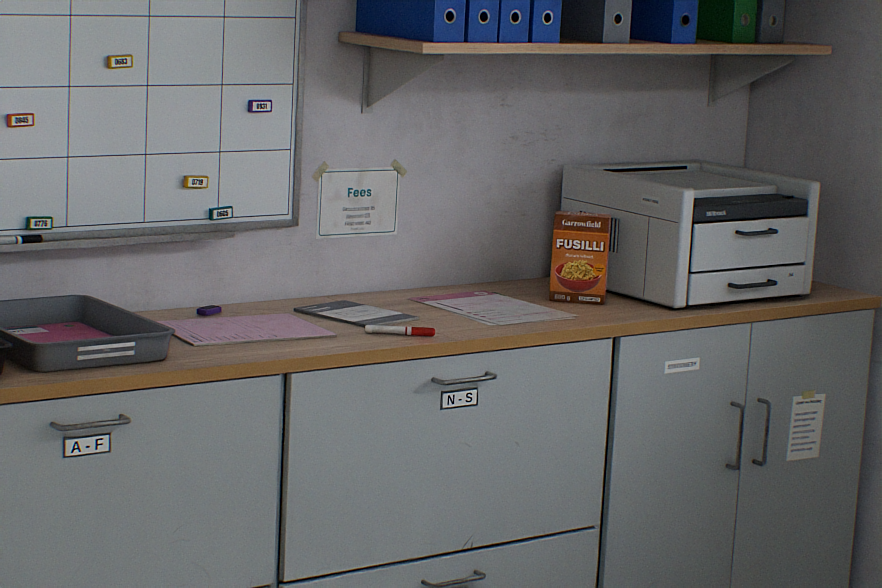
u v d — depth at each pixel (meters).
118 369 3.506
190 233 4.029
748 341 4.378
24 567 3.418
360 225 4.311
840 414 4.603
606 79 4.652
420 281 4.436
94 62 3.854
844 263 4.730
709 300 4.337
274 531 3.716
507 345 3.962
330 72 4.197
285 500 3.724
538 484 4.086
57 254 3.897
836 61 4.705
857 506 4.750
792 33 4.810
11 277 3.847
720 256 4.333
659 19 4.379
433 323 4.040
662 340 4.222
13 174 3.796
